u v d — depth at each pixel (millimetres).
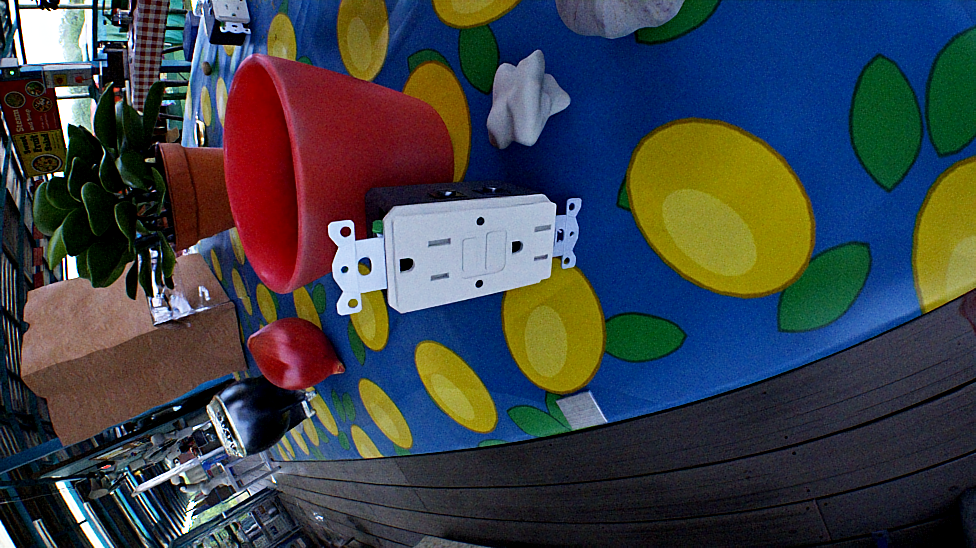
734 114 127
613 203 161
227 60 404
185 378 516
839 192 111
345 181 139
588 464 1153
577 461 1177
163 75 4089
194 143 577
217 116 459
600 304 174
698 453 923
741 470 857
